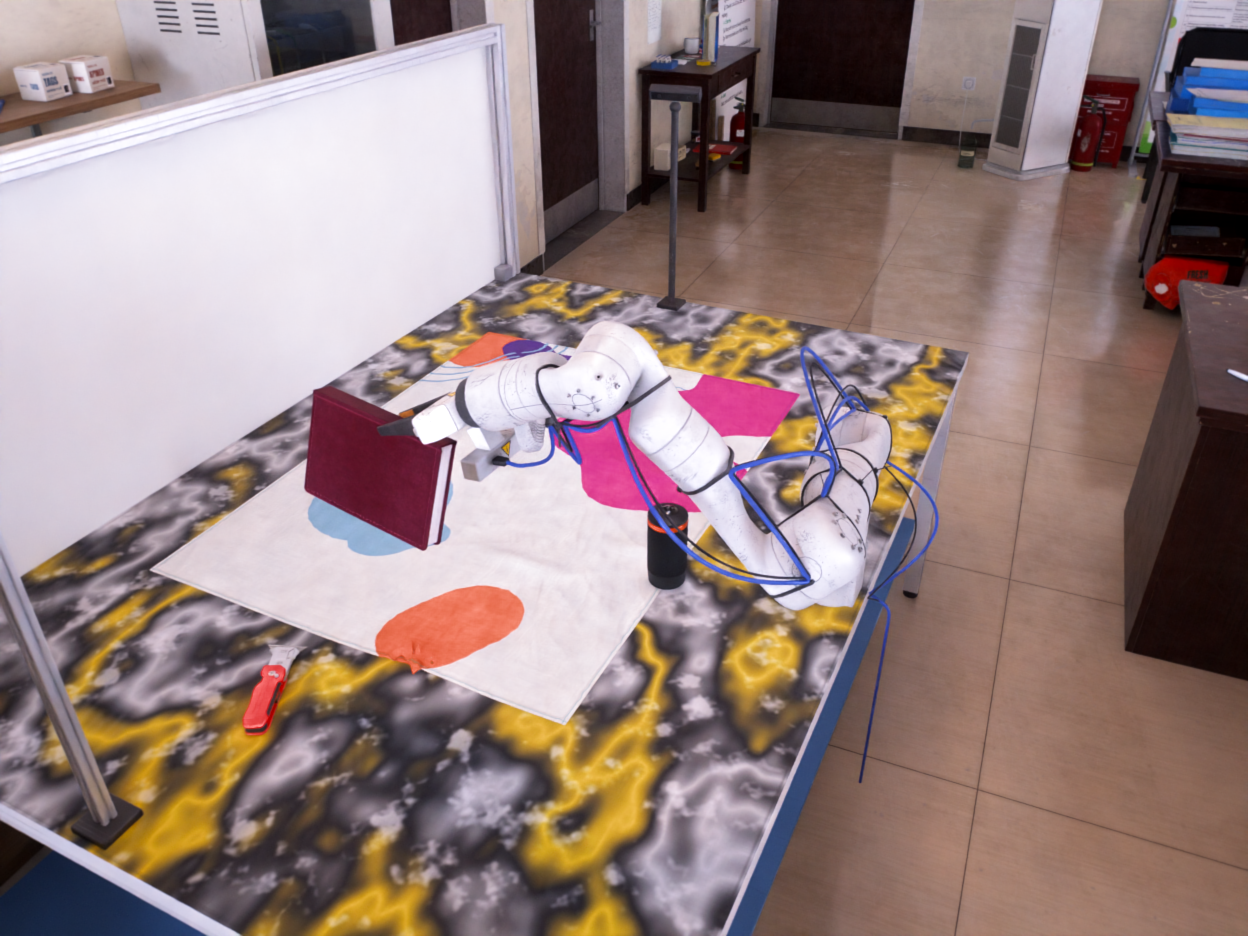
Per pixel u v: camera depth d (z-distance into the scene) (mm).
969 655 2533
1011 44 5996
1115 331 4235
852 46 7053
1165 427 2651
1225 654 2433
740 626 1541
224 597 1609
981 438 3469
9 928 1649
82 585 1639
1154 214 4576
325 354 2232
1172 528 2334
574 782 1284
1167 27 6119
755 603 1588
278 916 1123
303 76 1931
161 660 1484
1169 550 2363
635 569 1665
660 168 5750
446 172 2490
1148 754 2248
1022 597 2728
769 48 7188
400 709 1396
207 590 1625
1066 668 2489
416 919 1119
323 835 1216
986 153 6753
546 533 1755
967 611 2680
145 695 1422
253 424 2076
